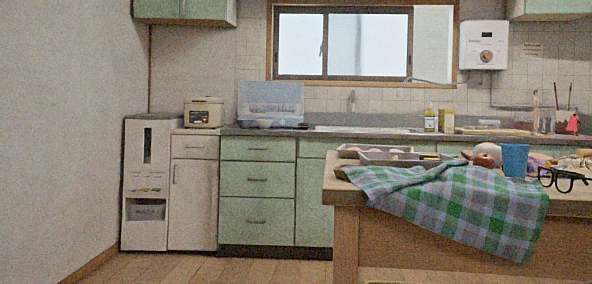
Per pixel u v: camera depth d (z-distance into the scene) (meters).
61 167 2.677
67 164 2.733
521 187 1.283
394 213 1.198
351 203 1.218
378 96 3.746
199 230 3.333
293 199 3.220
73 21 2.760
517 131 3.234
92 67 2.971
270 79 3.785
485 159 1.463
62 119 2.671
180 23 3.708
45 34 2.511
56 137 2.622
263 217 3.230
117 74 3.298
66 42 2.694
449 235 1.191
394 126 3.725
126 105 3.446
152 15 3.467
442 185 1.239
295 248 3.271
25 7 2.359
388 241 1.255
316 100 3.768
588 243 1.233
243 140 3.236
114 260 3.228
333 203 1.220
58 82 2.627
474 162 1.480
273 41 3.861
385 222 1.256
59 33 2.629
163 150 3.346
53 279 2.657
